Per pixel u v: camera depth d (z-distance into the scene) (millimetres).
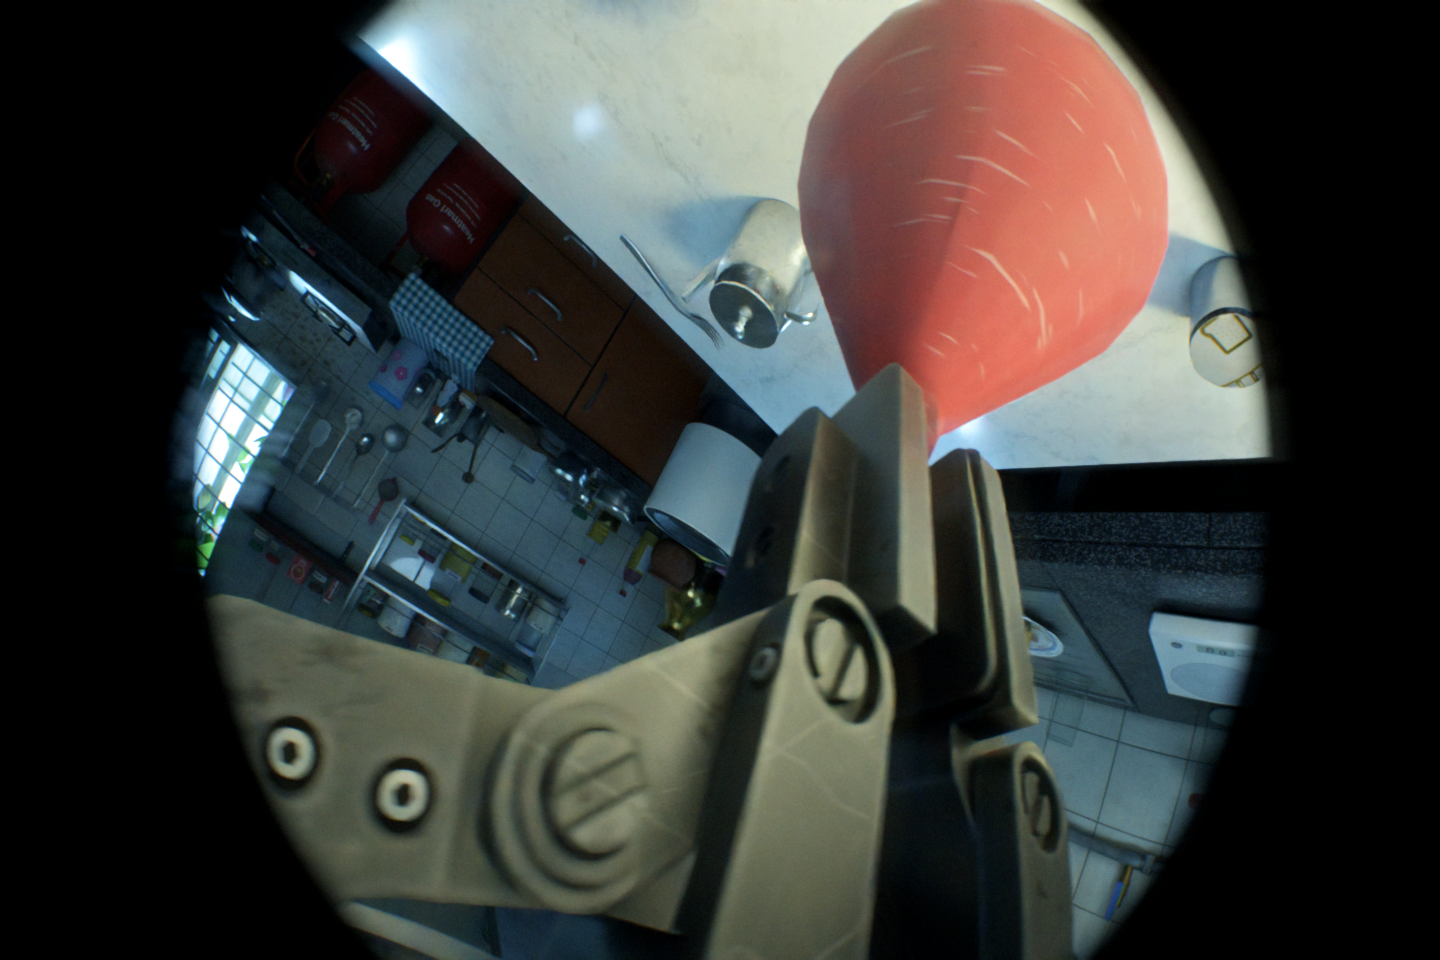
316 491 1685
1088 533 574
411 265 1872
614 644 2296
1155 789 768
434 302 1415
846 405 78
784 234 403
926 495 55
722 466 975
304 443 1664
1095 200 79
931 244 83
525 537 2101
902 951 54
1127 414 392
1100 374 377
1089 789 871
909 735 58
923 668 59
